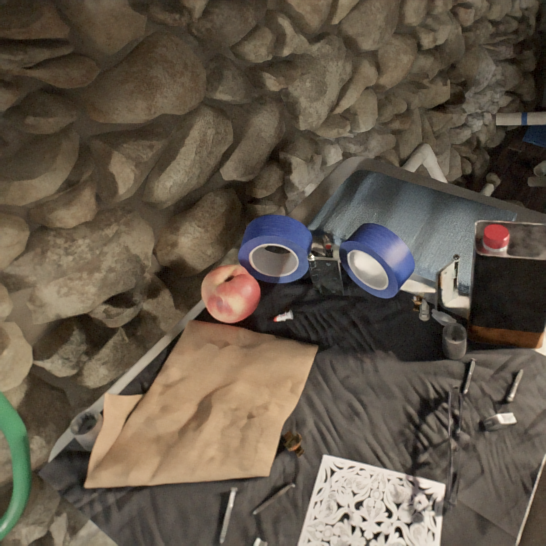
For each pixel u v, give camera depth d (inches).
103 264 38.36
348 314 34.09
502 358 31.10
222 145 43.57
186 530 25.92
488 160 97.25
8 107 31.98
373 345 32.27
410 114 73.14
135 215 41.14
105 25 32.77
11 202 31.53
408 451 27.63
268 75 46.31
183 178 41.52
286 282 36.38
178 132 41.86
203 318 34.78
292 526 25.62
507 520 25.21
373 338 32.64
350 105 60.68
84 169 34.72
